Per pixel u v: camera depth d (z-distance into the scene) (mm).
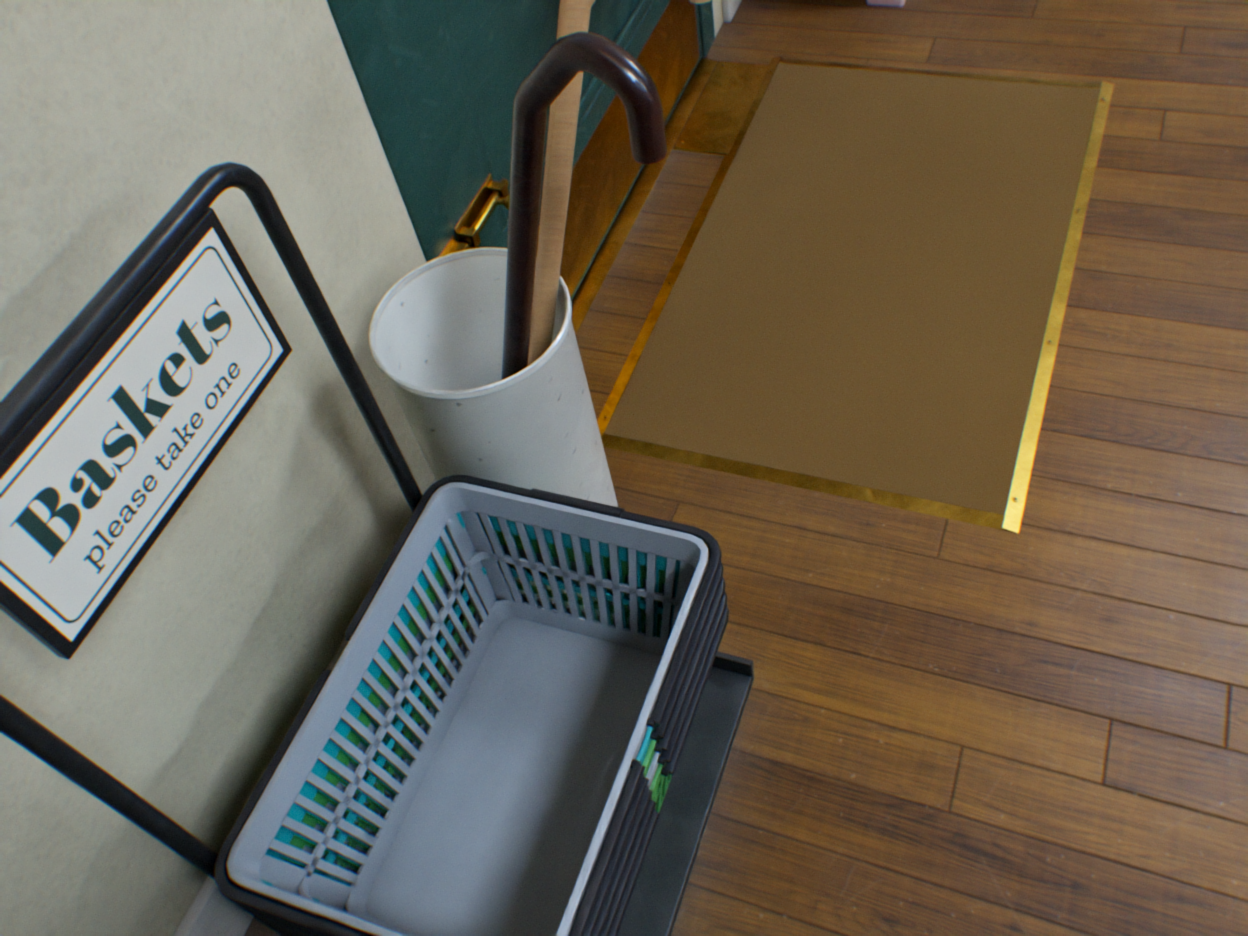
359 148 1178
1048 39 2048
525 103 796
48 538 727
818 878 1218
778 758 1303
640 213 1917
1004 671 1331
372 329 1130
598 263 1850
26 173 814
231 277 835
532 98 788
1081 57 2004
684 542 1068
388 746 1120
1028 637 1353
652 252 1854
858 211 1838
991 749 1277
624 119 1845
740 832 1258
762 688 1358
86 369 727
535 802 1143
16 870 949
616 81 734
